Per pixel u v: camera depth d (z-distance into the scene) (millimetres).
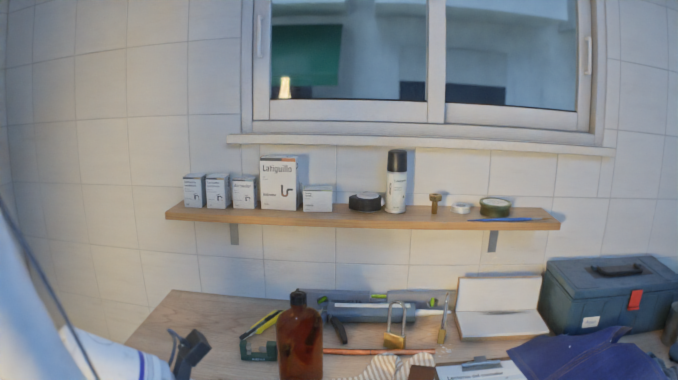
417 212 1044
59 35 1065
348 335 1016
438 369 862
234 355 914
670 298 865
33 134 1145
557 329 948
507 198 1088
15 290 252
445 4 993
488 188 1086
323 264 1166
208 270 1197
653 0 914
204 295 1194
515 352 897
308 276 1177
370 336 1011
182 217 1014
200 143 1112
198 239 1177
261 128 1096
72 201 1185
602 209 1073
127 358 502
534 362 826
